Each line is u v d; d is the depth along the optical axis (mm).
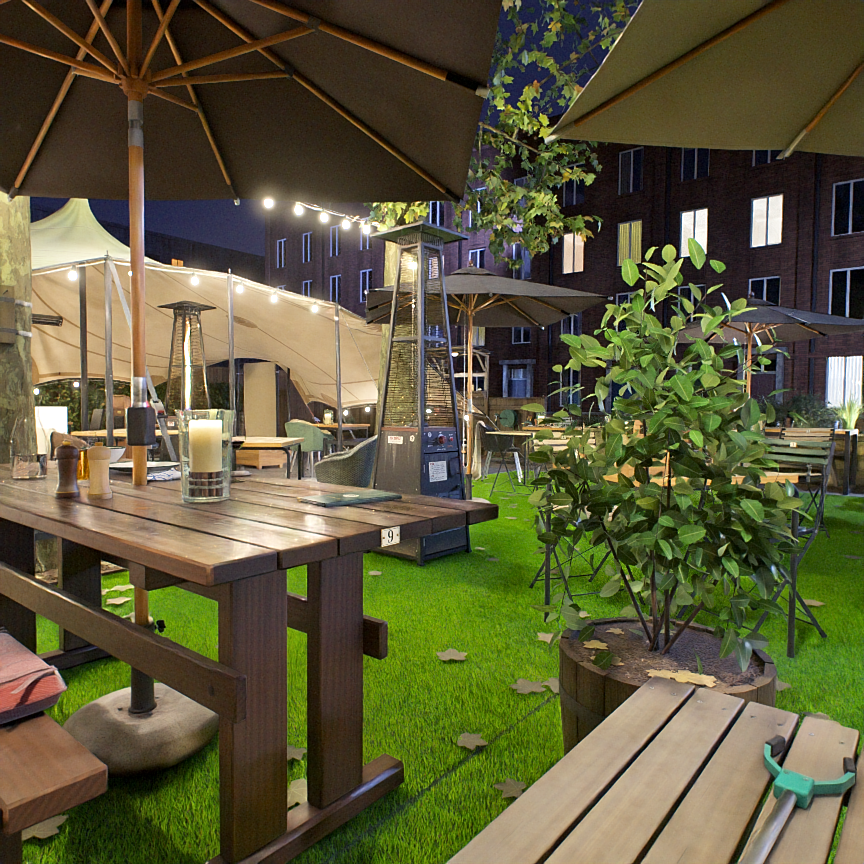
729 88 2265
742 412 1356
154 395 4334
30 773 929
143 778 1698
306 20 1796
